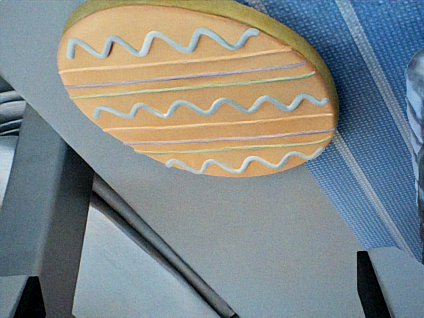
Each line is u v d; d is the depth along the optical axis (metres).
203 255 0.340
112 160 0.282
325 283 0.357
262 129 0.243
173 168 0.285
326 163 0.274
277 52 0.213
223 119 0.241
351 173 0.279
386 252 0.143
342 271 0.346
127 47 0.218
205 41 0.213
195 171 0.267
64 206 0.290
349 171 0.278
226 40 0.212
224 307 0.537
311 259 0.338
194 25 0.209
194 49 0.215
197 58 0.219
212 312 0.517
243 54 0.215
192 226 0.319
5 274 0.273
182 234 0.325
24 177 0.296
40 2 0.219
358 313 0.382
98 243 0.476
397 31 0.219
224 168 0.263
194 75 0.225
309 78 0.221
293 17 0.217
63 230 0.286
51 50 0.235
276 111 0.235
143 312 0.536
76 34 0.217
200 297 0.505
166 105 0.239
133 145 0.259
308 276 0.352
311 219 0.310
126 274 0.506
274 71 0.220
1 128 0.403
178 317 0.535
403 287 0.131
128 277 0.509
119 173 0.289
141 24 0.211
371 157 0.270
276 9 0.214
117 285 0.515
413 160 0.223
